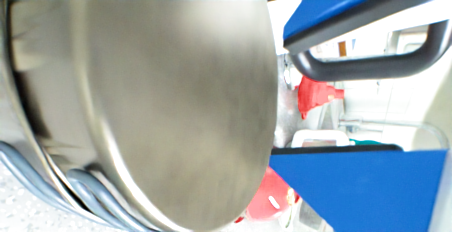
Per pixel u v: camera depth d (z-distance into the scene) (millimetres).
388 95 818
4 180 127
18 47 71
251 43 123
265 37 133
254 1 117
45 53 66
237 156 136
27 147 88
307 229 857
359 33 194
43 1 64
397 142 1139
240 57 117
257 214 378
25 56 70
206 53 97
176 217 104
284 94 417
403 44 567
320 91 467
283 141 464
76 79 63
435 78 701
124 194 83
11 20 71
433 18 173
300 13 54
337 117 864
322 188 51
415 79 717
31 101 76
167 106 86
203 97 101
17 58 73
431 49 226
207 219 124
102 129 69
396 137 1095
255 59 129
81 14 59
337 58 357
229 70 112
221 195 131
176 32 82
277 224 550
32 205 140
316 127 653
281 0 172
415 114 892
